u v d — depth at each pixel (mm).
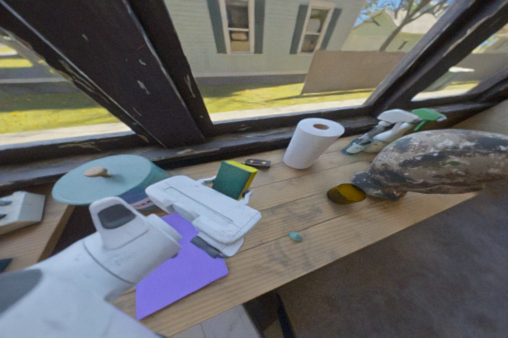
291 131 590
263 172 501
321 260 310
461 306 768
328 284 817
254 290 270
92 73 243
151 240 134
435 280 848
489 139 226
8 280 70
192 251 307
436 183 284
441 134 258
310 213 391
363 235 352
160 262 139
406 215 397
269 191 441
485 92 928
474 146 225
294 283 815
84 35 202
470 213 1191
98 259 111
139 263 123
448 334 693
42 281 71
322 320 713
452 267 900
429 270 884
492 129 1043
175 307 250
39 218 349
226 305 254
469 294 806
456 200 440
